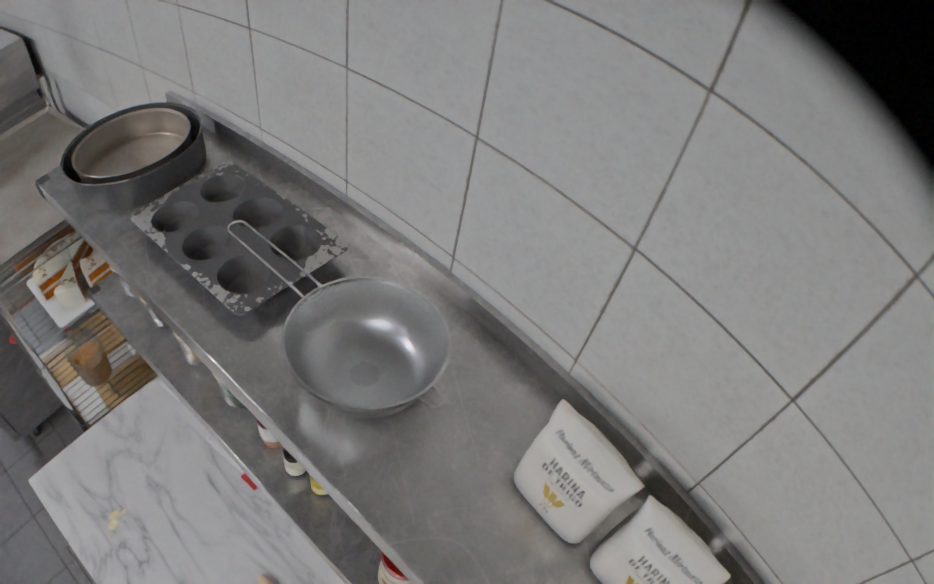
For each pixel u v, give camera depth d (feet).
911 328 0.951
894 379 1.090
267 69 2.226
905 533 1.311
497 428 2.372
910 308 0.921
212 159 2.860
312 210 2.719
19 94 4.132
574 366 2.275
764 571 2.045
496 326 2.433
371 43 1.702
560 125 1.463
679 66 0.999
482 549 2.231
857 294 1.049
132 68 3.046
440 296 2.559
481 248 2.205
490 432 2.366
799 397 1.444
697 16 0.831
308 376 2.434
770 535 1.907
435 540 2.240
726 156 1.109
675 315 1.674
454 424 2.375
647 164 1.338
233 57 2.306
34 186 3.932
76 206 2.780
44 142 4.131
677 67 1.007
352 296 2.359
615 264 1.732
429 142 1.947
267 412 2.386
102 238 2.692
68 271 4.569
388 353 2.451
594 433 1.878
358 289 2.334
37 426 8.613
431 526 2.255
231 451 3.563
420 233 2.434
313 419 2.377
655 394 1.999
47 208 3.833
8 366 7.067
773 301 1.314
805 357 1.335
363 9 1.571
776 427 1.597
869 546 1.483
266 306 2.539
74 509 5.278
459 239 2.265
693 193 1.288
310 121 2.346
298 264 2.482
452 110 1.732
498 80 1.483
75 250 4.640
